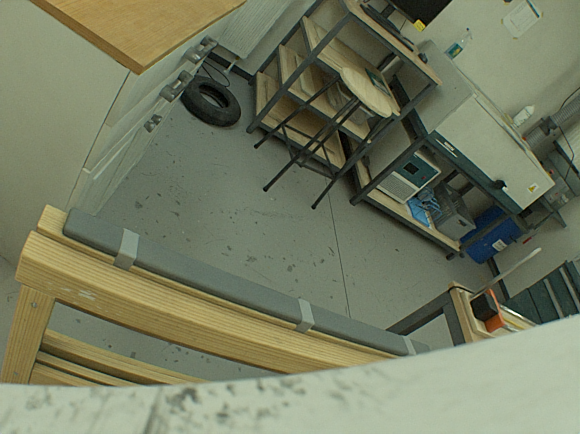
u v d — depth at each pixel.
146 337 1.228
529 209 3.216
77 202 0.863
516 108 3.015
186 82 1.086
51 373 0.503
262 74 2.681
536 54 2.657
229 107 2.219
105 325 1.159
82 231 0.429
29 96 0.711
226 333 0.497
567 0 2.326
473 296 0.859
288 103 2.606
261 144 2.284
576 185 2.857
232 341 0.507
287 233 2.018
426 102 2.354
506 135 2.253
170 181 1.718
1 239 0.990
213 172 1.939
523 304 2.576
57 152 0.786
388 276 2.380
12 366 0.472
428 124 2.269
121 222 1.428
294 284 1.827
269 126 2.330
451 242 3.000
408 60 2.070
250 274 1.694
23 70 0.677
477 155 2.355
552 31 2.509
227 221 1.798
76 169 0.807
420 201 3.075
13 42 0.641
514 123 2.932
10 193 0.878
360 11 1.918
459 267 3.180
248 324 0.529
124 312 0.447
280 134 2.372
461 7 2.423
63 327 1.061
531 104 2.985
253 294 0.545
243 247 1.764
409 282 2.499
